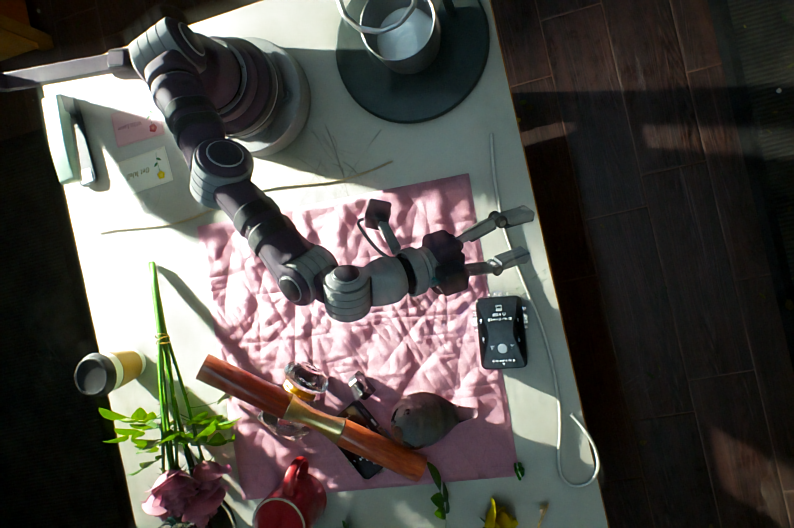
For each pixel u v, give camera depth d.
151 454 1.033
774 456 1.633
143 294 1.027
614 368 1.710
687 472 1.677
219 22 0.983
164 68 0.673
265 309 0.981
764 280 1.622
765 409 1.632
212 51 0.762
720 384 1.653
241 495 1.000
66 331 2.078
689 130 1.650
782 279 1.609
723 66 1.626
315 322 0.963
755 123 1.611
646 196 1.680
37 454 2.118
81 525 2.089
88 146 1.034
